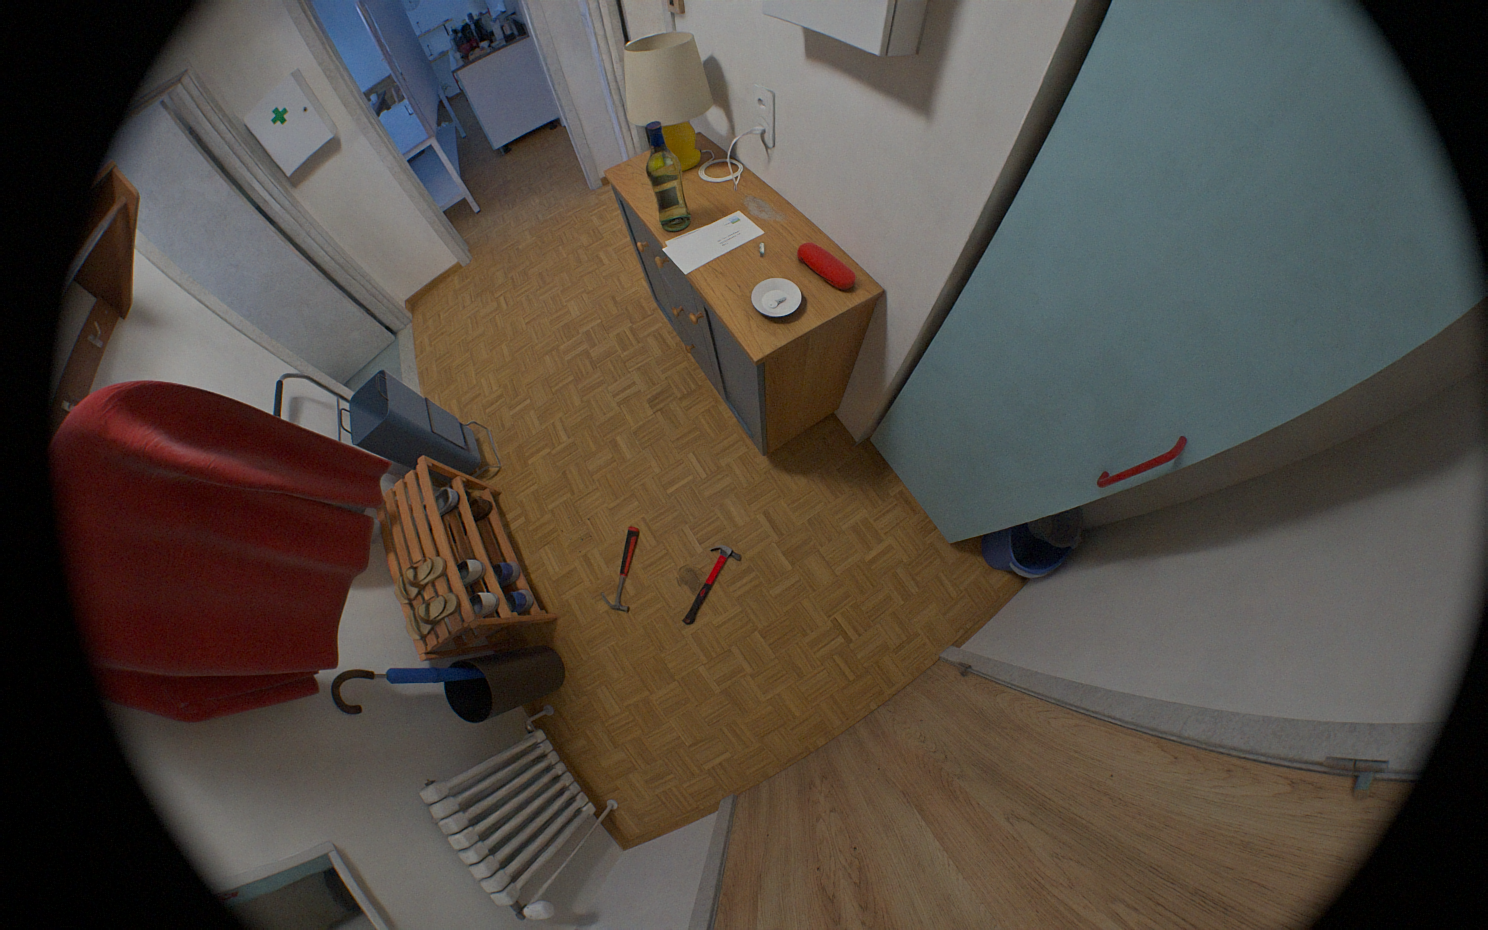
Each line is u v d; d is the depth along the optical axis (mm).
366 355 1740
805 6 419
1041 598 1177
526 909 437
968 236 594
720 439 1642
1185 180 263
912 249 733
